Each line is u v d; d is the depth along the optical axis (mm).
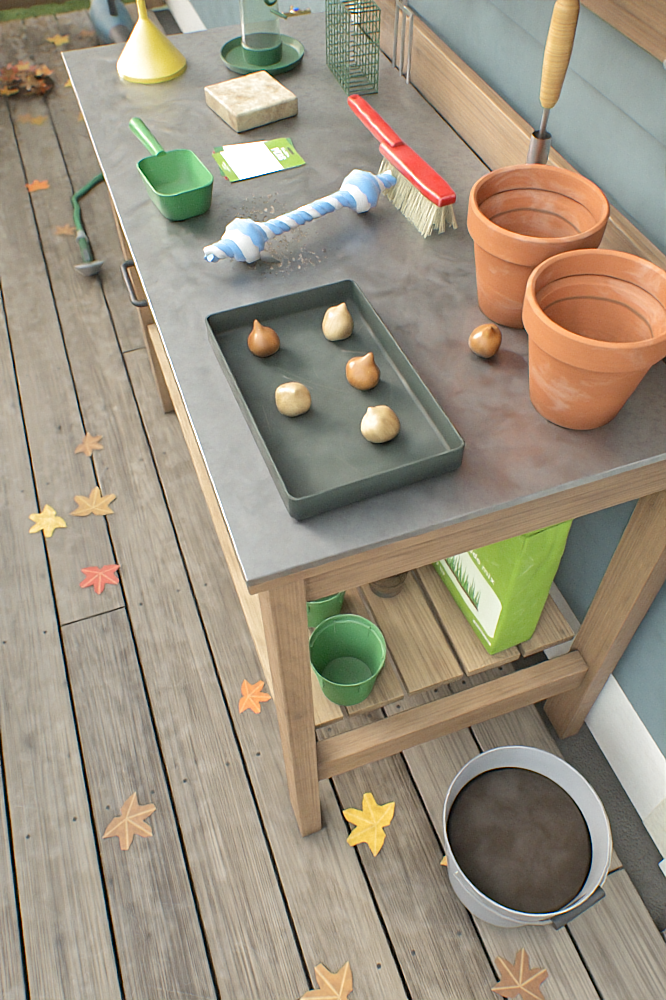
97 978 1307
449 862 1274
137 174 1201
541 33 1098
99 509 1899
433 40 1272
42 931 1350
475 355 950
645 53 931
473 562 1261
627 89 970
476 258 944
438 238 1096
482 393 911
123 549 1830
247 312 962
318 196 1162
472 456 852
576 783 1290
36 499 1927
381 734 1277
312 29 1513
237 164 1213
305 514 794
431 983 1300
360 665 1327
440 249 1080
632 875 1440
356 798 1482
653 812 1405
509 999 1286
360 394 907
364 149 1242
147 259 1071
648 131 953
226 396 910
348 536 789
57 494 1930
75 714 1614
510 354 951
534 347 822
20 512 1897
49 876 1403
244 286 1034
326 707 1285
